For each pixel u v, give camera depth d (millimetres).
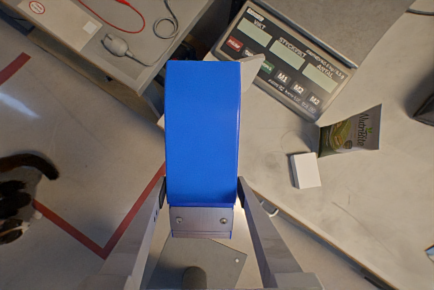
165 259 1337
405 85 572
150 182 1402
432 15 591
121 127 1440
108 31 563
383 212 530
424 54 582
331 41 472
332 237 519
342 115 557
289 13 477
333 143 465
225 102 178
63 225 1351
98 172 1399
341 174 538
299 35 495
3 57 1469
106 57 554
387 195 536
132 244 128
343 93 565
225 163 187
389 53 582
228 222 209
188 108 178
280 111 553
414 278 516
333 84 496
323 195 530
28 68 1467
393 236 524
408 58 581
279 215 948
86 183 1388
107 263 115
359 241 520
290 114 552
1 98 1436
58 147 1409
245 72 435
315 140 546
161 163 1420
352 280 1372
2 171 1122
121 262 116
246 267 1359
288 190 529
